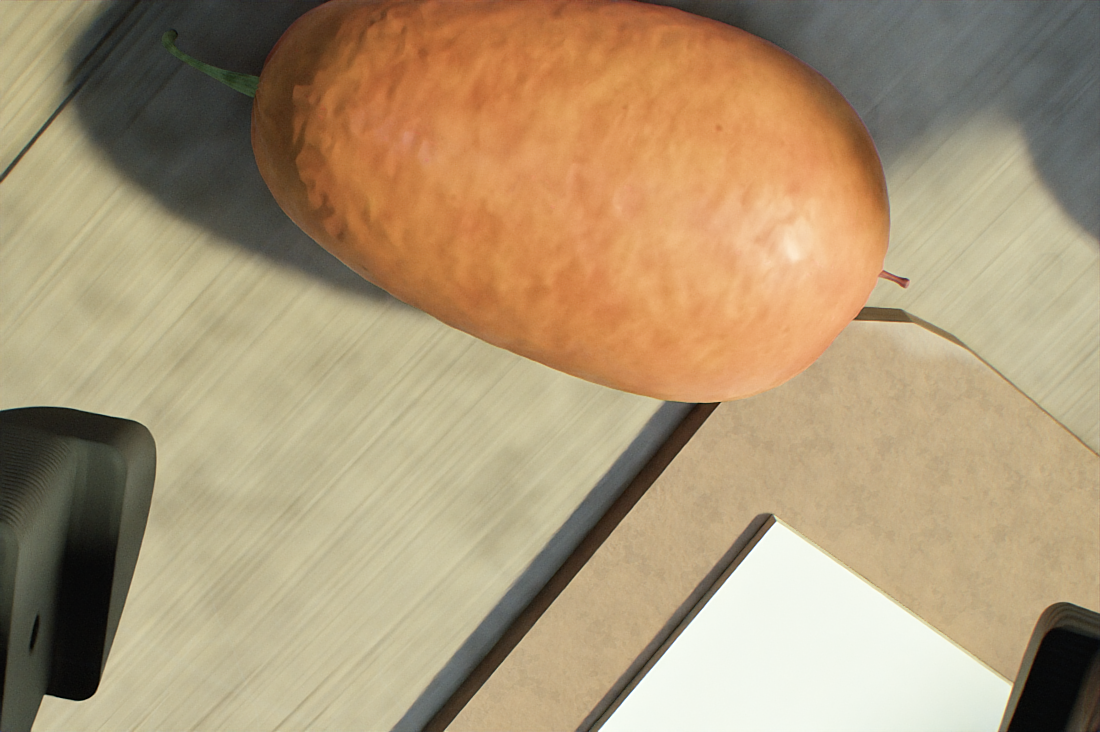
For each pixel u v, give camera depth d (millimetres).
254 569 153
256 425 148
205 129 138
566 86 118
